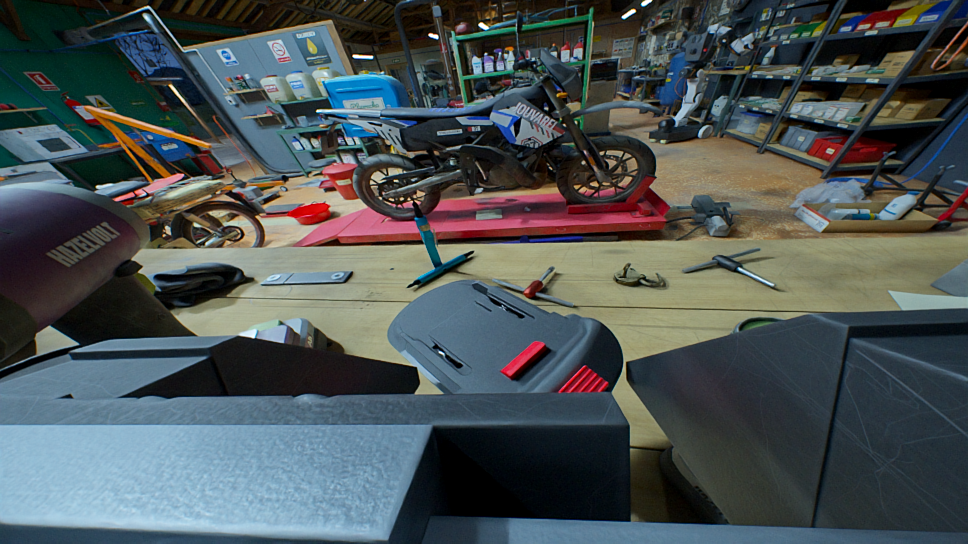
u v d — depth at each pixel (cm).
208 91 425.2
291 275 44.4
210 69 400.3
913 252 33.9
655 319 29.6
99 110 316.4
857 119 229.0
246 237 281.6
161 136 478.6
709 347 6.3
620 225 188.2
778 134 318.7
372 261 46.0
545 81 143.8
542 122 153.7
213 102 426.1
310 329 29.4
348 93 224.9
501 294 14.7
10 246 10.8
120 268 15.1
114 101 466.6
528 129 157.6
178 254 56.7
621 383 24.2
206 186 196.4
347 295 39.0
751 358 5.2
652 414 9.7
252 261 50.7
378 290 39.2
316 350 6.8
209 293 43.3
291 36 360.4
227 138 1283.5
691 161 328.1
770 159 305.6
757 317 25.7
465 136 166.6
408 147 179.5
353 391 8.0
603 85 441.8
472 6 1231.9
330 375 7.2
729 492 6.1
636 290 33.6
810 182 247.4
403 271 42.5
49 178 287.1
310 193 388.3
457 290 17.0
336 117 174.2
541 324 12.9
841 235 178.6
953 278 27.7
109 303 14.6
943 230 171.7
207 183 199.2
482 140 168.4
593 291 34.3
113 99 465.6
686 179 284.0
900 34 240.9
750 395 5.3
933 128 220.4
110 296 14.7
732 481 6.0
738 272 34.3
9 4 355.2
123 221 15.6
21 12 384.0
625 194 194.9
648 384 9.8
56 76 411.4
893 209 181.1
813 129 296.1
